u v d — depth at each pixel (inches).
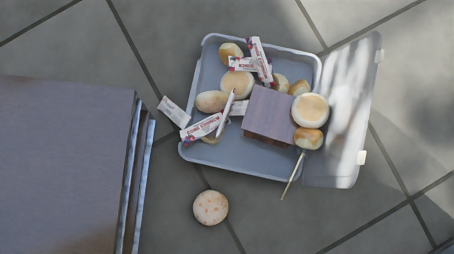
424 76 71.57
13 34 72.25
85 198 52.50
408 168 70.23
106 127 53.25
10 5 72.71
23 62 71.81
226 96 68.01
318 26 72.30
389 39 72.12
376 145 70.56
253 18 72.42
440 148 70.51
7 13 72.59
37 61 71.82
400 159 70.36
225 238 69.29
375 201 69.77
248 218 69.56
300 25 72.31
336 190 69.93
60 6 72.66
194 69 71.66
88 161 52.89
